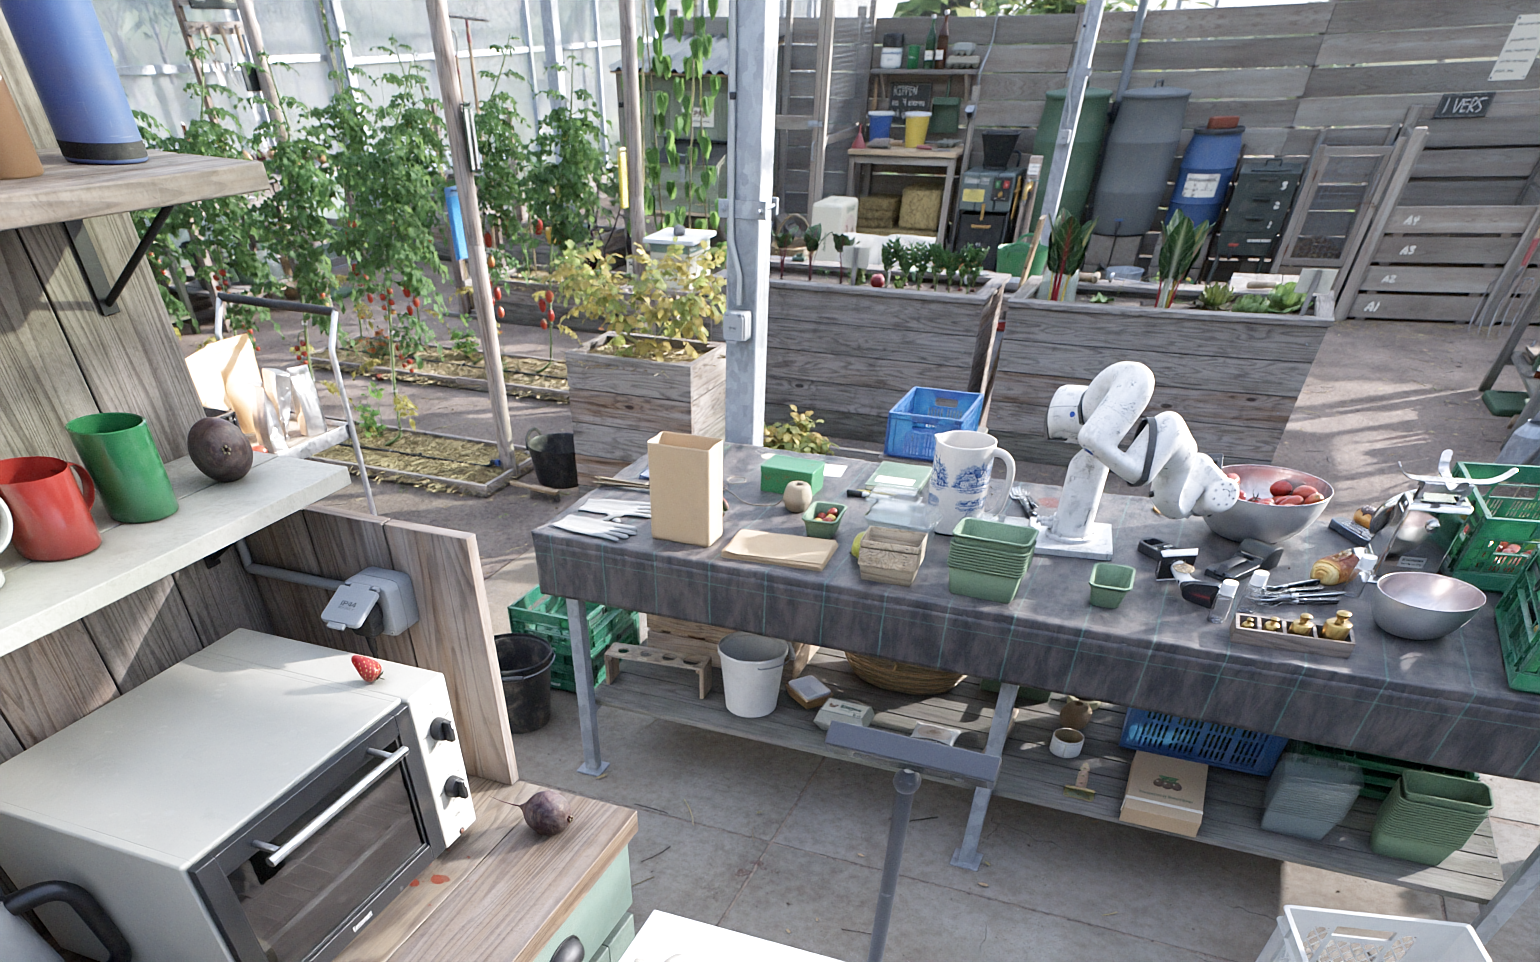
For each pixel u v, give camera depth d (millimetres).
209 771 1092
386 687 1225
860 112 8131
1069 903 2651
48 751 1121
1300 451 5272
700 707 2916
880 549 2263
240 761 1106
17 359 1071
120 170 957
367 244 4466
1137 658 2149
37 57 924
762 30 2428
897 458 3958
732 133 2569
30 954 1042
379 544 1292
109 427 1095
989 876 2733
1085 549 2423
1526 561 2104
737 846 2830
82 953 1222
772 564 2401
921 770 935
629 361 4094
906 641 2340
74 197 882
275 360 6622
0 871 1211
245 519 1130
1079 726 2791
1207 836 2465
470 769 1529
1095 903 2651
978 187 7907
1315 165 6832
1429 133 7168
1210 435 4793
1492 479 2177
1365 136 7315
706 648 3047
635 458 4377
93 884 1072
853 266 4956
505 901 1326
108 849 1001
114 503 1089
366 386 6204
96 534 1052
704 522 2430
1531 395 5235
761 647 2876
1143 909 2633
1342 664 2035
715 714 2887
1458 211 6718
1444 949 2274
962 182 7926
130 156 983
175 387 1238
